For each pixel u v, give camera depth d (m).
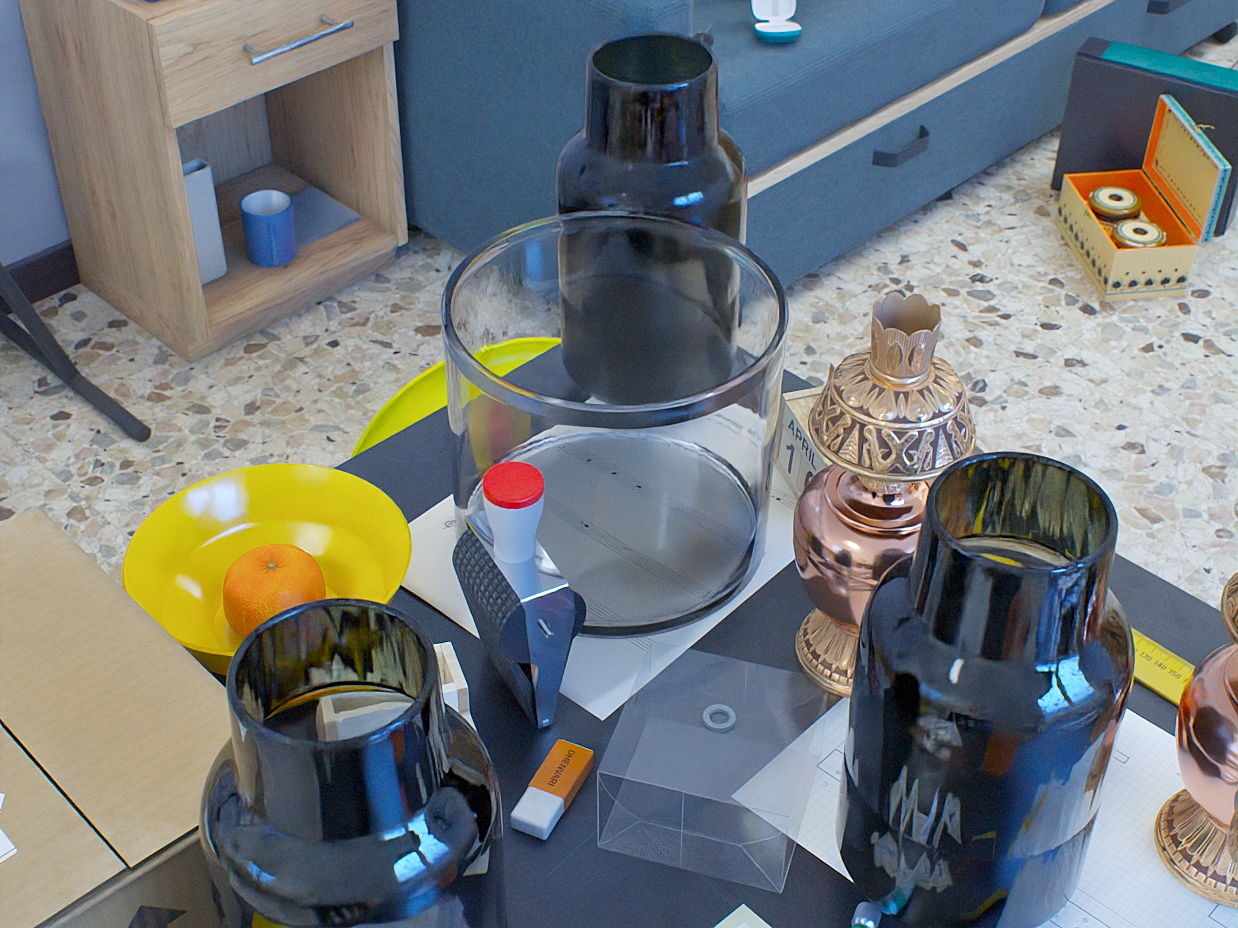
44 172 2.628
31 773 0.838
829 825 0.956
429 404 1.904
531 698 1.014
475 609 0.997
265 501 1.103
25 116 2.561
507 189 2.540
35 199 2.638
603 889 0.923
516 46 2.375
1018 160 3.078
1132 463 2.425
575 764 0.974
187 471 2.396
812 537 0.971
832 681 1.030
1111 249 2.694
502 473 0.932
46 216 2.666
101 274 2.676
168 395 2.529
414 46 2.546
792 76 2.429
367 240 2.712
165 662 0.897
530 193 2.504
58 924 0.779
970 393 2.547
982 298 2.740
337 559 1.096
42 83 2.518
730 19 2.511
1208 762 0.864
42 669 0.892
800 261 2.667
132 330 2.655
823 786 0.978
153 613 1.026
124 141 2.410
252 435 2.458
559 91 2.353
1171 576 2.247
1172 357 2.621
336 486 1.096
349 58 2.458
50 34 2.426
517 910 0.912
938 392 0.914
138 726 0.863
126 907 0.806
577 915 0.910
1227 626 0.832
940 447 0.915
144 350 2.615
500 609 0.951
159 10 2.232
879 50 2.547
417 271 2.787
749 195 2.490
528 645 0.958
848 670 1.025
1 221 2.613
